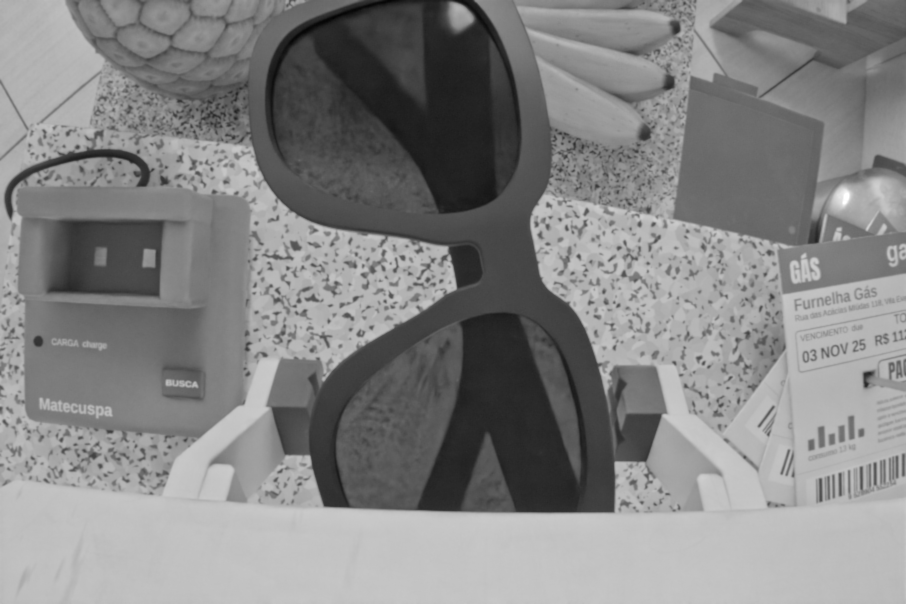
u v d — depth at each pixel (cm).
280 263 30.6
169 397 28.7
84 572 10.5
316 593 10.4
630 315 31.5
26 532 11.0
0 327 30.1
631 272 31.4
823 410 29.6
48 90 123.9
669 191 44.4
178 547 11.0
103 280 28.3
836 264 29.2
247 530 11.2
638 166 44.2
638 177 44.2
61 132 29.7
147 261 28.3
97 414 28.6
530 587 10.4
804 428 29.6
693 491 12.9
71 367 28.4
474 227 14.3
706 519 11.3
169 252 25.7
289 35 15.1
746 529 11.0
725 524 11.2
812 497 29.8
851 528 10.8
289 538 11.1
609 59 38.8
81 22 29.3
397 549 11.0
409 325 14.3
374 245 30.8
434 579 10.6
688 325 31.7
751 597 10.1
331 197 14.4
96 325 28.4
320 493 14.7
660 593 10.2
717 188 84.6
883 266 29.4
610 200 44.2
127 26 28.7
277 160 14.5
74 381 28.5
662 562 10.7
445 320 14.3
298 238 30.6
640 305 31.5
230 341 28.8
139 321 28.5
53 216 25.1
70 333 28.4
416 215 14.3
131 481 30.8
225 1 29.9
